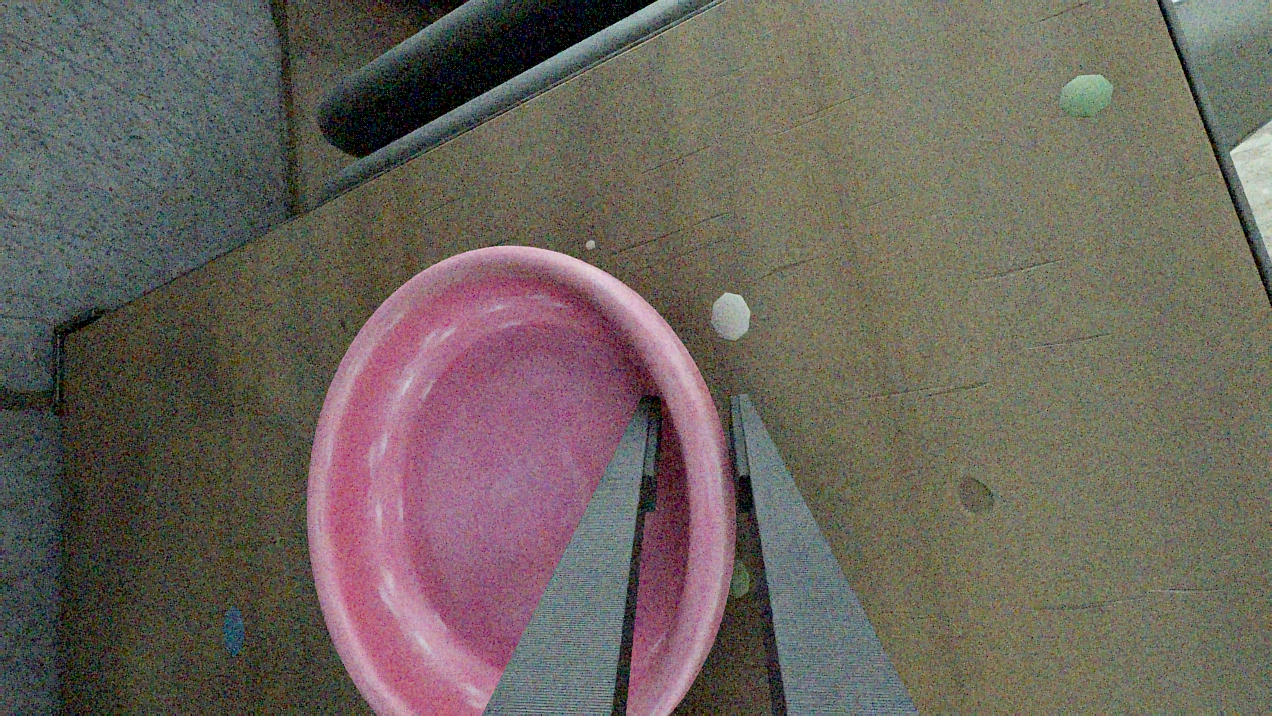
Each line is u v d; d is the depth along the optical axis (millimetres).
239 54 465
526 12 335
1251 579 109
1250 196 807
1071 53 130
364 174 362
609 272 176
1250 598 109
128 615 272
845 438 143
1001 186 133
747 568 150
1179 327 117
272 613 228
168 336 279
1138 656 115
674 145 171
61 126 356
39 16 359
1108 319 122
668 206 170
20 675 290
